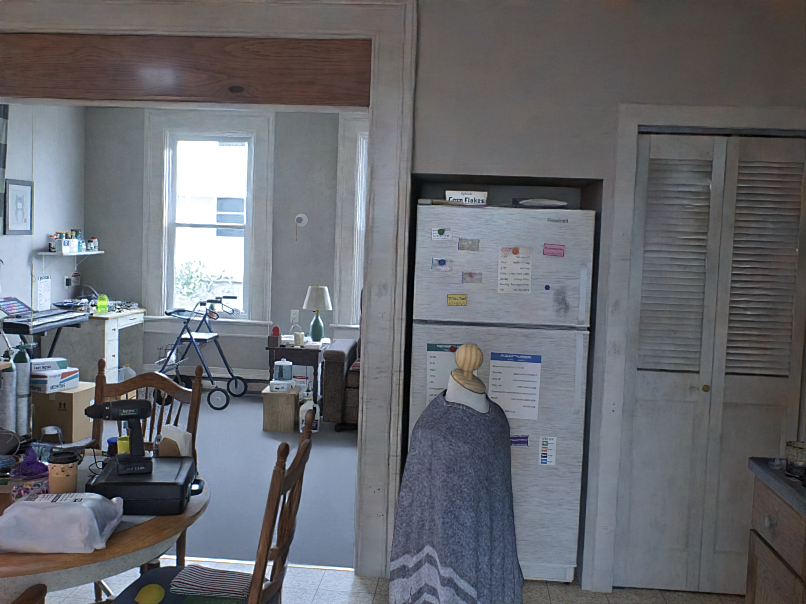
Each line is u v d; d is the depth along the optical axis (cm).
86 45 392.3
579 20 372.2
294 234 787.9
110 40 391.3
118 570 225.6
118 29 387.1
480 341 380.2
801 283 375.5
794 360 378.1
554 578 391.2
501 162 379.1
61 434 605.6
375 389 389.1
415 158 382.0
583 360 377.2
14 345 689.0
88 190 800.2
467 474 201.5
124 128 793.4
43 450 264.7
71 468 234.7
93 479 241.3
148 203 794.5
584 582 389.4
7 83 396.5
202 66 388.8
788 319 377.8
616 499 384.4
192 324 799.7
